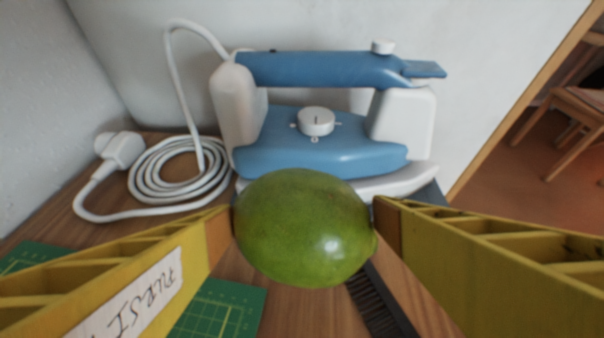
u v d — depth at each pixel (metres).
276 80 0.187
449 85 0.285
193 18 0.256
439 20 0.239
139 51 0.286
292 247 0.084
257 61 0.181
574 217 1.268
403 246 0.081
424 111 0.191
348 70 0.177
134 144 0.286
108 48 0.287
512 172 1.525
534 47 0.249
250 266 0.202
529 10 0.227
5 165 0.221
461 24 0.240
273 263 0.087
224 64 0.183
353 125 0.234
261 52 0.184
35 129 0.243
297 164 0.208
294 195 0.090
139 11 0.255
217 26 0.259
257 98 0.204
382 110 0.195
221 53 0.186
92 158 0.309
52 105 0.257
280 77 0.184
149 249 0.055
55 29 0.255
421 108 0.189
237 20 0.254
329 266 0.086
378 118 0.201
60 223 0.229
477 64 0.265
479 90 0.286
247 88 0.176
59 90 0.263
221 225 0.096
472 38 0.248
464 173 0.389
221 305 0.176
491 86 0.282
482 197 1.360
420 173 0.244
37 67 0.241
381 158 0.214
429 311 0.179
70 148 0.279
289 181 0.095
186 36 0.269
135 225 0.229
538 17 0.230
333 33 0.255
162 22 0.261
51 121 0.257
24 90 0.231
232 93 0.171
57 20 0.256
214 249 0.087
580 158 1.647
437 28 0.244
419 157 0.226
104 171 0.253
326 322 0.172
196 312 0.172
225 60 0.189
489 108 0.302
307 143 0.210
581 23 0.232
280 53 0.182
